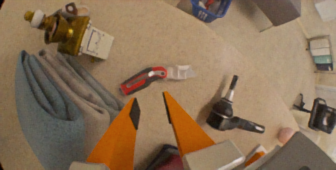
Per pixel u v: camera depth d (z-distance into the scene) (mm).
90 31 132
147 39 205
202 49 207
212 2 956
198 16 1003
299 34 1003
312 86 1123
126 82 196
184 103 219
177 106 74
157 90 217
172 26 202
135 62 211
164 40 206
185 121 56
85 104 124
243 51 1086
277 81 1122
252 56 1091
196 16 1022
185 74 200
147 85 196
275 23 707
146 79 193
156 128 226
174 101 82
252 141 232
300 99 1156
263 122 226
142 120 224
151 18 200
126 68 212
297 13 356
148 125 225
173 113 66
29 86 57
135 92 217
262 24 1033
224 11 802
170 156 185
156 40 206
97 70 212
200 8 793
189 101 219
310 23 629
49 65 122
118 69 212
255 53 1085
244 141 232
